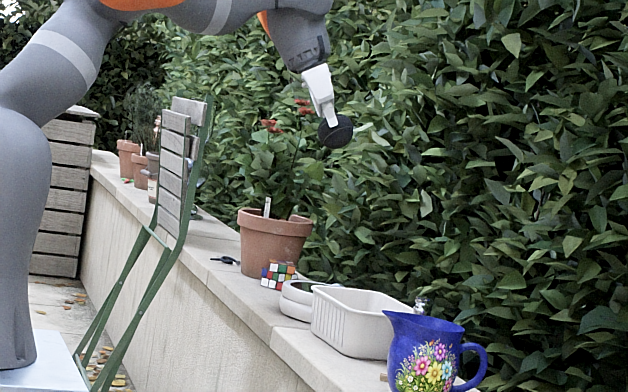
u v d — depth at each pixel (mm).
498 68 2296
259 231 2233
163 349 2816
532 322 1846
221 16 1936
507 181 2150
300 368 1668
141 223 3189
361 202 2578
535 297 1904
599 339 1668
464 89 2087
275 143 2172
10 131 1670
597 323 1618
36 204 1710
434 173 2245
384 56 2744
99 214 4303
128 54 5681
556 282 1993
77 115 4546
